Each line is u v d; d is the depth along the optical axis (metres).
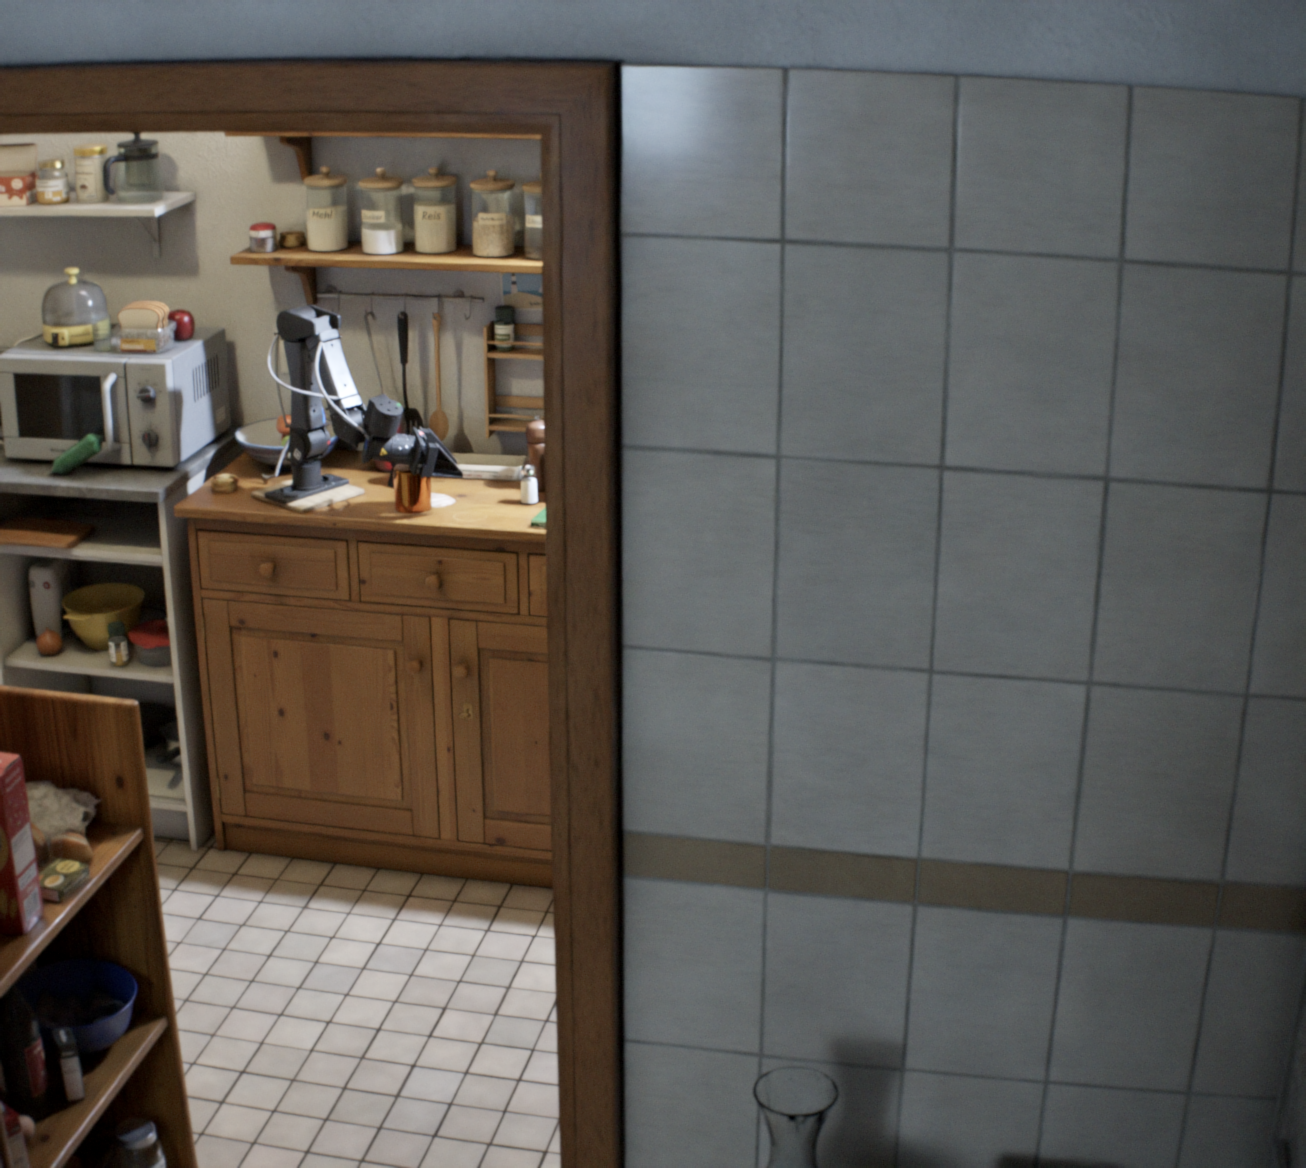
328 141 4.406
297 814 4.500
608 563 1.878
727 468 1.852
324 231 4.331
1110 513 1.792
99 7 1.822
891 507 1.833
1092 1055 1.991
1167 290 1.712
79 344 4.392
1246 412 1.735
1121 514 1.791
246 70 1.780
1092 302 1.730
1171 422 1.752
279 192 4.471
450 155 4.362
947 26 1.677
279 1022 3.906
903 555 1.847
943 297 1.756
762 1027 2.058
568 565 1.886
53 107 1.829
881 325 1.776
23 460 4.452
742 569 1.884
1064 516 1.802
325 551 4.246
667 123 1.751
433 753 4.369
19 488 4.304
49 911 2.764
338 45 1.790
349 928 4.262
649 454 1.863
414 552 4.209
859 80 1.704
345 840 4.511
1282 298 1.693
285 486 4.297
